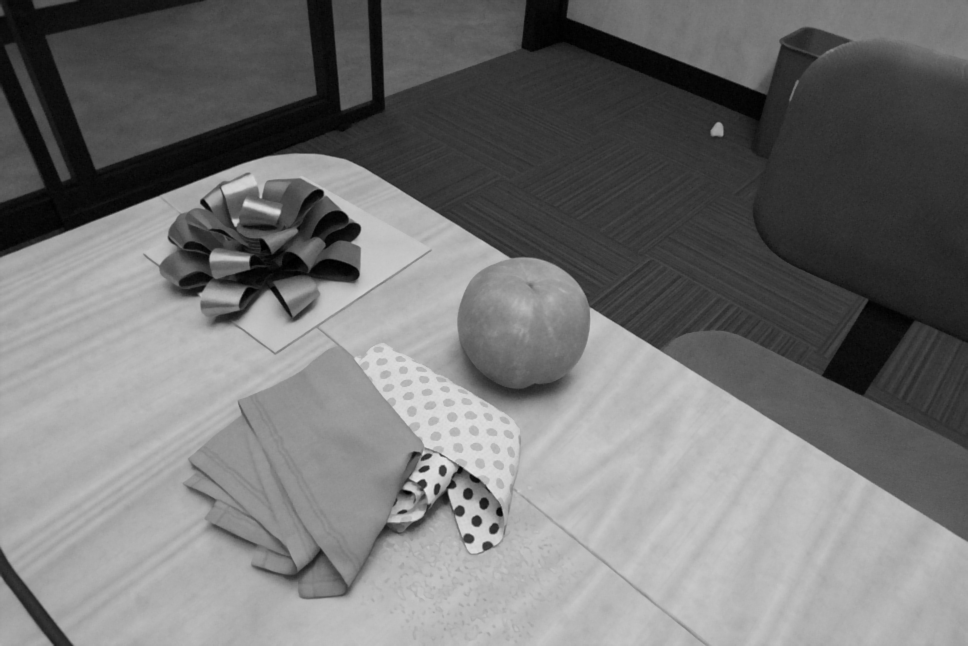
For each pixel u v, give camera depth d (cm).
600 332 47.4
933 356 159.2
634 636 31.9
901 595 34.5
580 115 237.0
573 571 34.1
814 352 156.7
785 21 223.6
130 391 40.0
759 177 215.6
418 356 44.2
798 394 84.7
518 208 190.3
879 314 85.2
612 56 275.5
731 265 179.1
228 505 33.9
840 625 33.1
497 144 216.5
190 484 35.0
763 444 41.2
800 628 32.8
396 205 56.7
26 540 32.7
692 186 207.6
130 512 34.3
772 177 81.6
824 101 71.7
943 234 71.6
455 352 44.8
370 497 32.2
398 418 35.5
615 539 35.6
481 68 259.9
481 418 37.6
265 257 47.3
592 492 37.7
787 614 33.3
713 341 91.4
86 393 39.6
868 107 69.0
